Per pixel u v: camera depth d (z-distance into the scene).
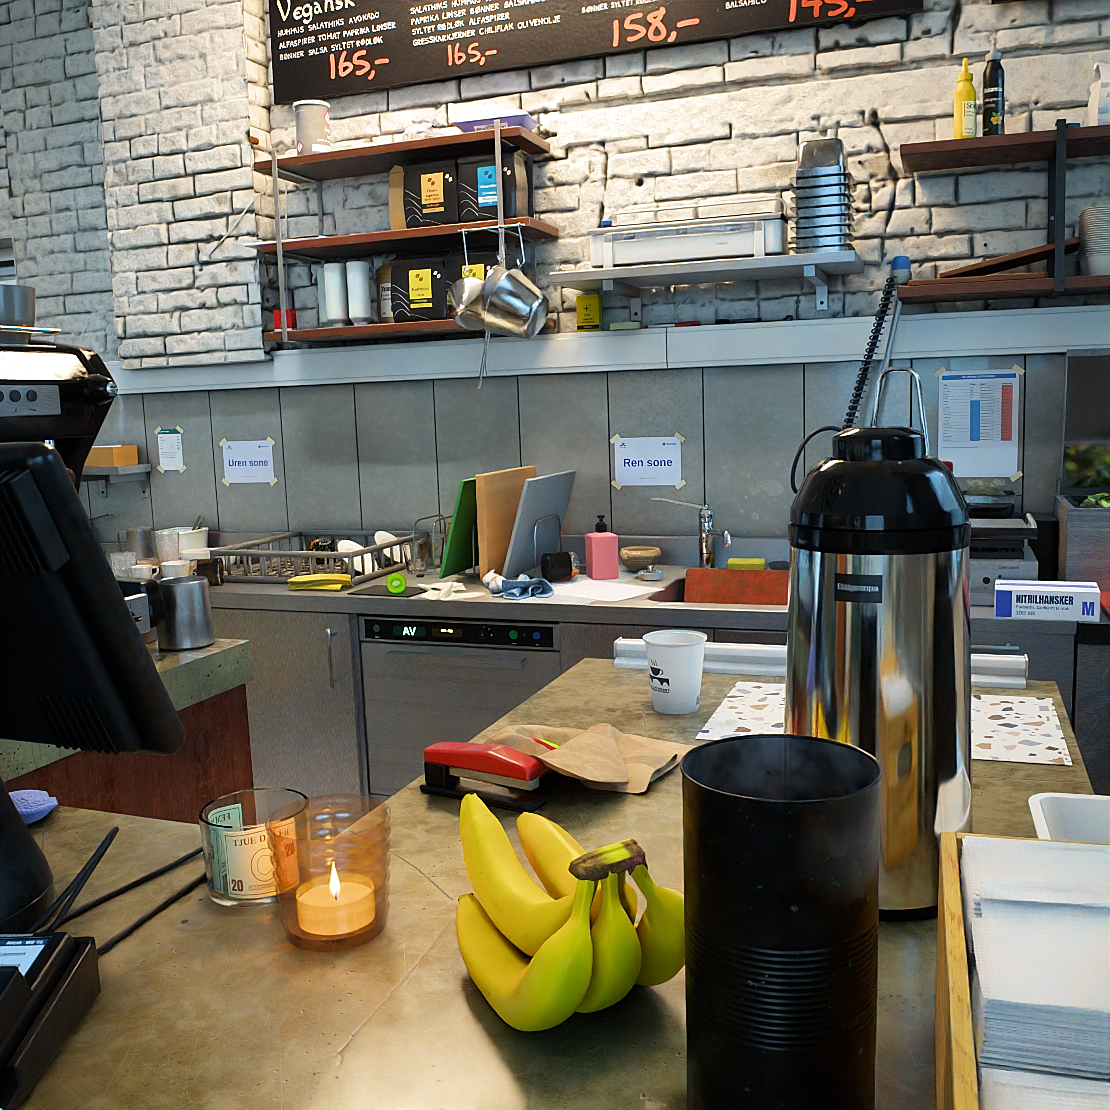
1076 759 1.108
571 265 3.321
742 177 3.102
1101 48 2.760
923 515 0.748
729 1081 0.528
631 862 0.637
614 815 1.007
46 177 3.966
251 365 3.691
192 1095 0.605
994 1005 0.464
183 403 3.876
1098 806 0.890
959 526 0.768
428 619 2.910
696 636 1.362
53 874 0.911
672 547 3.293
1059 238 2.616
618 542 3.351
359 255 3.543
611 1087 0.603
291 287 3.677
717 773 0.587
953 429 2.992
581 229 3.289
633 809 1.021
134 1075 0.625
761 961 0.510
